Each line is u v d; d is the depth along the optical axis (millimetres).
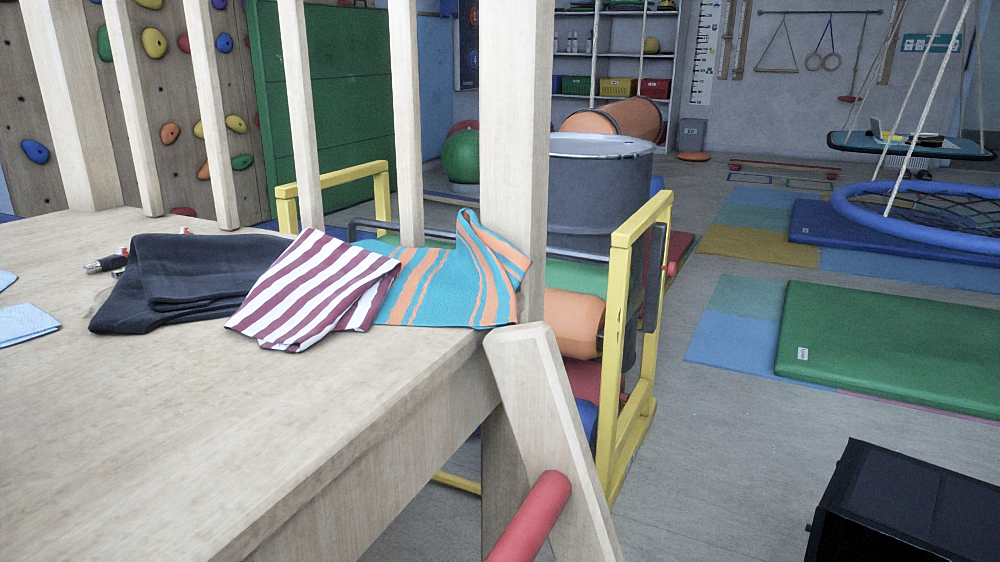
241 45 3304
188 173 3141
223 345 512
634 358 2189
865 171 5531
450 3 4959
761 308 2616
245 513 332
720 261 3203
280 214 1580
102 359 487
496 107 577
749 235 3607
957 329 2331
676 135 6510
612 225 1869
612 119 2509
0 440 388
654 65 6391
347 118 3948
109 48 2661
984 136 6738
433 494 1537
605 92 6297
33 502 337
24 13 812
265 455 378
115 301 557
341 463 394
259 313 541
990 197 2369
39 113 2492
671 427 1817
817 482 1597
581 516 541
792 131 6064
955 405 1881
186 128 3090
